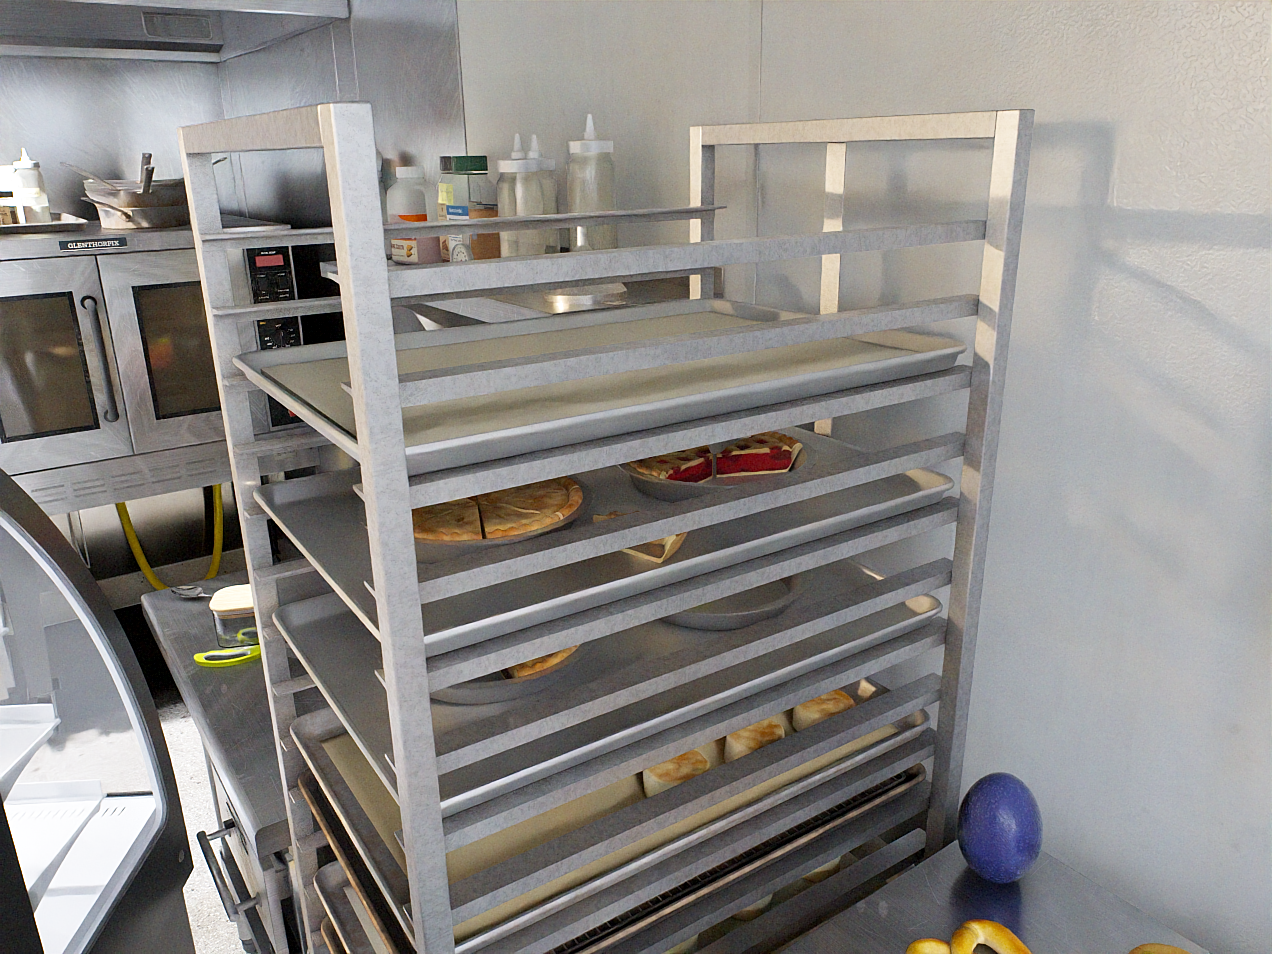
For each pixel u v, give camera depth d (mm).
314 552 964
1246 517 920
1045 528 1102
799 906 1118
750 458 1153
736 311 1321
